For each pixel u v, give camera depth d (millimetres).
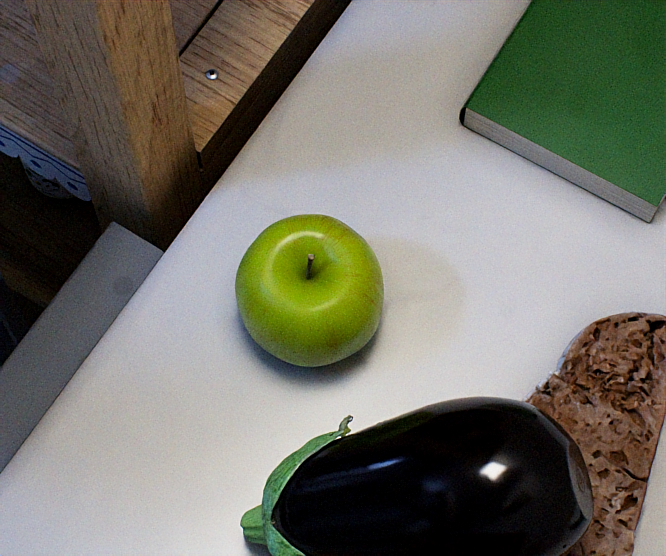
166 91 799
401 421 734
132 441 812
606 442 795
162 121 816
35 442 814
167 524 797
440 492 700
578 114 851
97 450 811
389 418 816
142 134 802
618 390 808
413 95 881
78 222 1252
